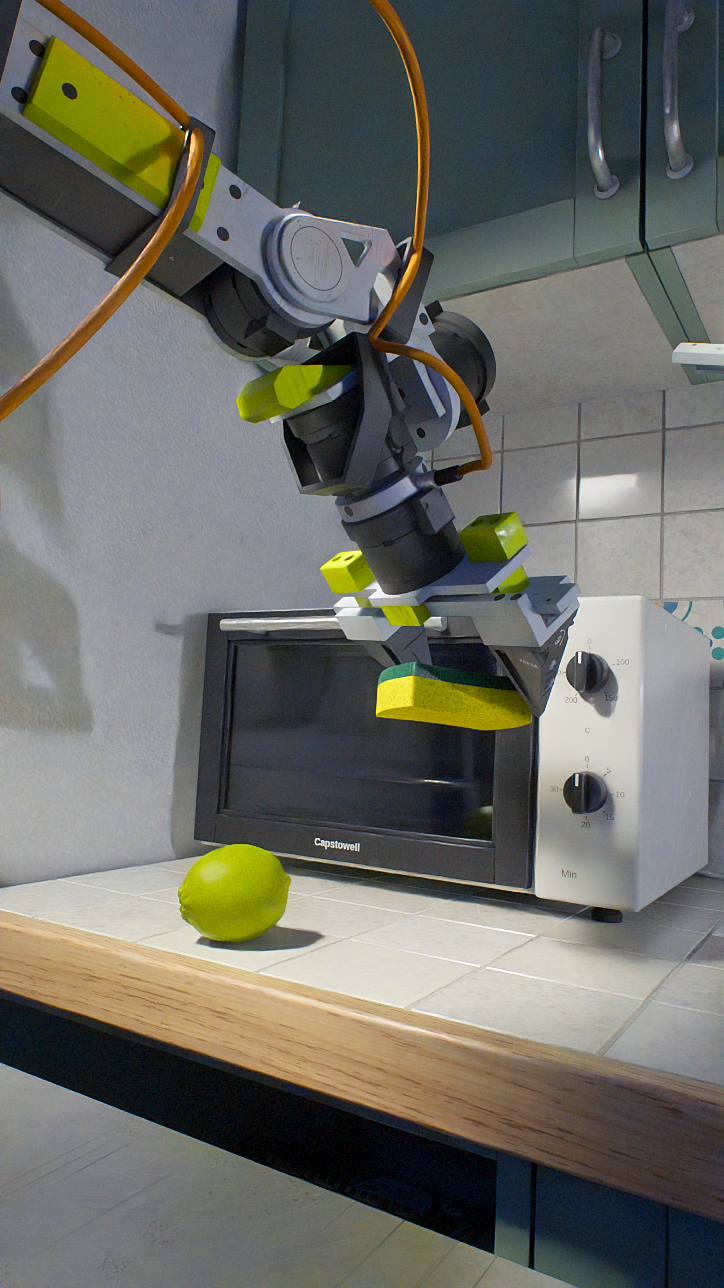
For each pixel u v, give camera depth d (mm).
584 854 653
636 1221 378
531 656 473
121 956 522
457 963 534
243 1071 498
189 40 909
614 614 660
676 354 462
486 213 786
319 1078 441
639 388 995
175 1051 526
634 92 715
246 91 953
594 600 670
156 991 504
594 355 914
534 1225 409
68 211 403
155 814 856
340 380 451
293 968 507
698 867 831
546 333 868
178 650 886
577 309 816
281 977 489
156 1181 306
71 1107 360
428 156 412
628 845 637
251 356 479
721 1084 367
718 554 946
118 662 816
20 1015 664
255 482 999
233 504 964
